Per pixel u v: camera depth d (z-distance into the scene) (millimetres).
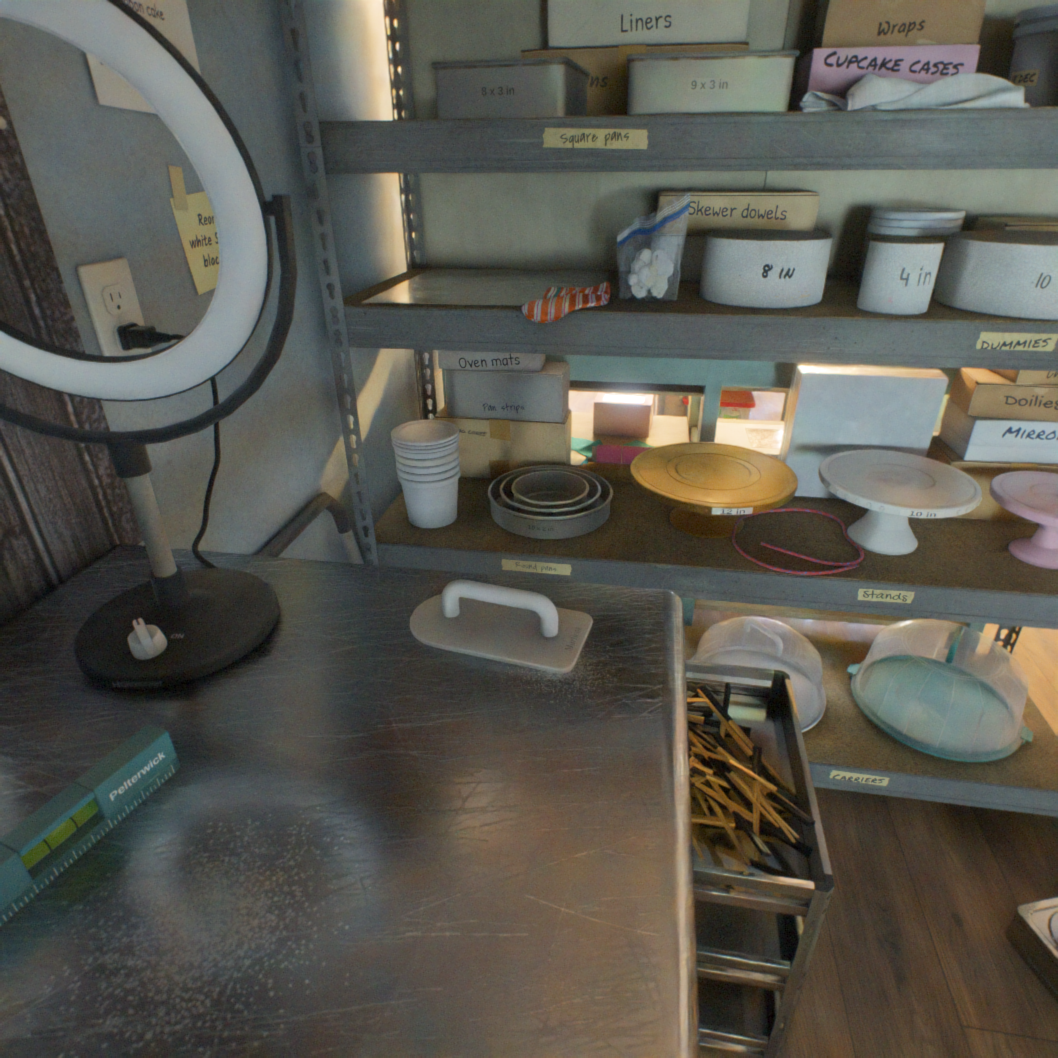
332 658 559
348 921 365
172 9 784
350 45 1225
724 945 1034
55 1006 329
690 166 971
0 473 613
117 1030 320
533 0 1288
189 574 640
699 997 1154
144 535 540
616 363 1619
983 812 1476
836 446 1468
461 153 1013
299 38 976
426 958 348
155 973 343
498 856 399
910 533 1323
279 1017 324
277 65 1004
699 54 963
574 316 1096
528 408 1537
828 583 1243
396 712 503
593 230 1458
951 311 1064
